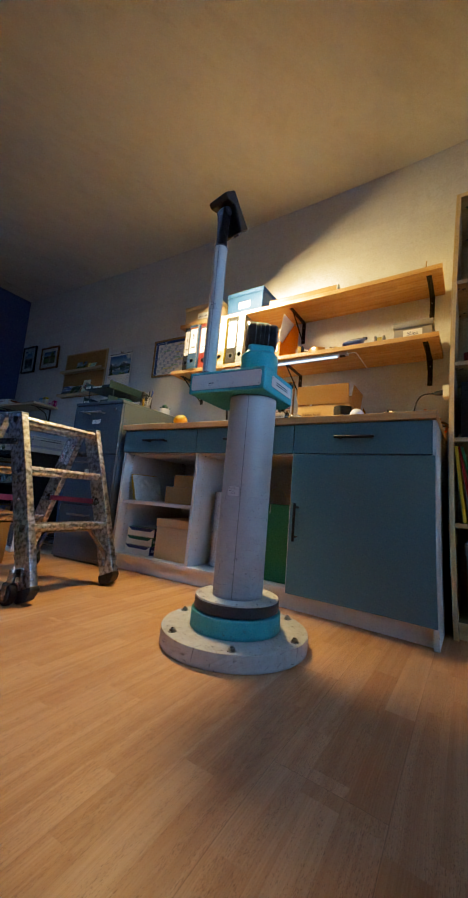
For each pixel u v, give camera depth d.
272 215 2.775
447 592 1.738
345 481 1.558
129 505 2.322
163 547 2.091
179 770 0.662
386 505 1.460
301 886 0.506
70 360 3.827
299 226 2.677
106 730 0.751
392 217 2.333
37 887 0.489
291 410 2.433
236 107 2.096
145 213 2.872
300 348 2.179
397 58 1.864
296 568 1.599
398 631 1.413
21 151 2.510
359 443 1.557
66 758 0.678
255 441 1.255
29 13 1.858
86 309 3.858
